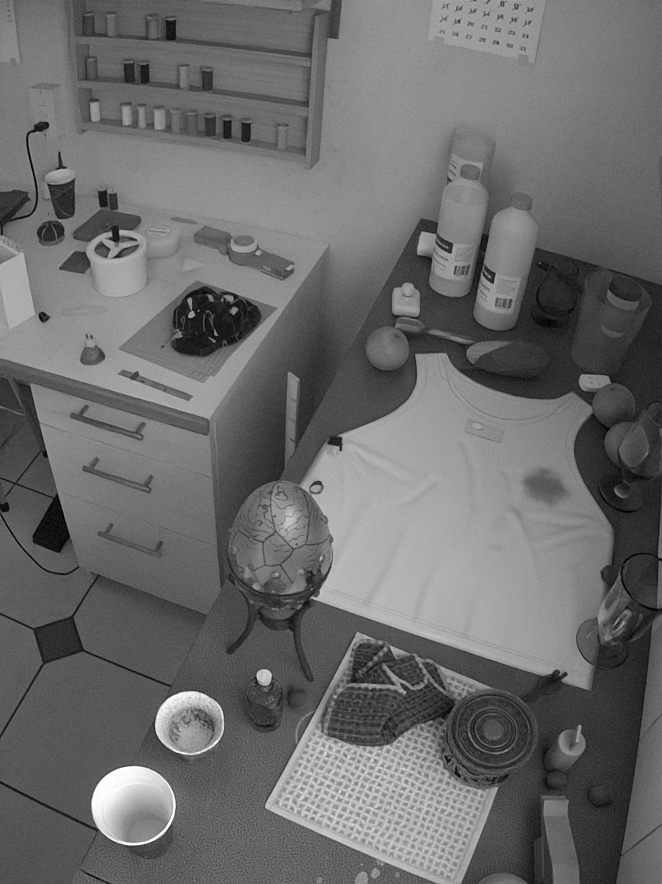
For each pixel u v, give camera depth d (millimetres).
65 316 1526
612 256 1568
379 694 843
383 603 968
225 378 1425
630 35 1240
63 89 1687
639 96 1315
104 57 1590
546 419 1225
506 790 810
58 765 1633
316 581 764
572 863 688
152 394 1382
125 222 1789
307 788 796
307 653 917
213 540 1634
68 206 1776
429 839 763
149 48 1492
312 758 821
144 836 742
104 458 1567
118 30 1533
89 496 1682
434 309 1416
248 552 736
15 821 1524
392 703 835
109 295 1573
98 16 1519
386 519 1062
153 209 1846
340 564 1005
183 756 778
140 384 1398
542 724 869
